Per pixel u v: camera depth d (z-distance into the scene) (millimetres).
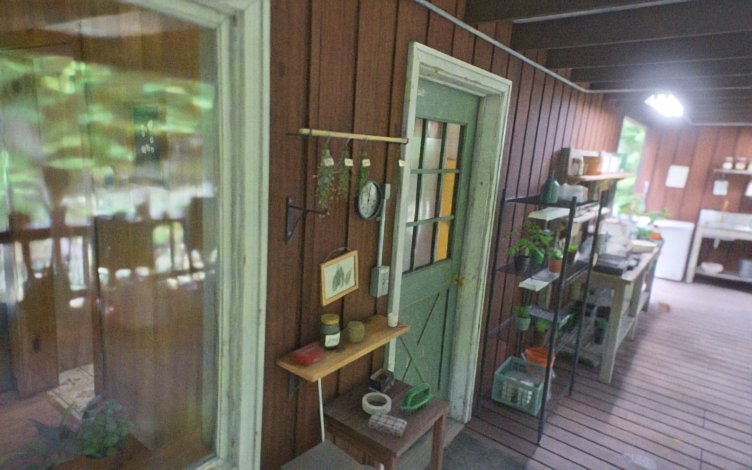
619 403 3376
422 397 1771
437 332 2743
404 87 1796
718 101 4475
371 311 1891
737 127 6835
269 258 1385
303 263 1511
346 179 1452
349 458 1474
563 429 3005
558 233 3745
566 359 4009
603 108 4569
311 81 1396
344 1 1452
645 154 7533
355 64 1554
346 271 1686
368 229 1770
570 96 3627
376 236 1823
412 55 1760
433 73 1987
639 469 2695
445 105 2308
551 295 4302
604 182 4958
